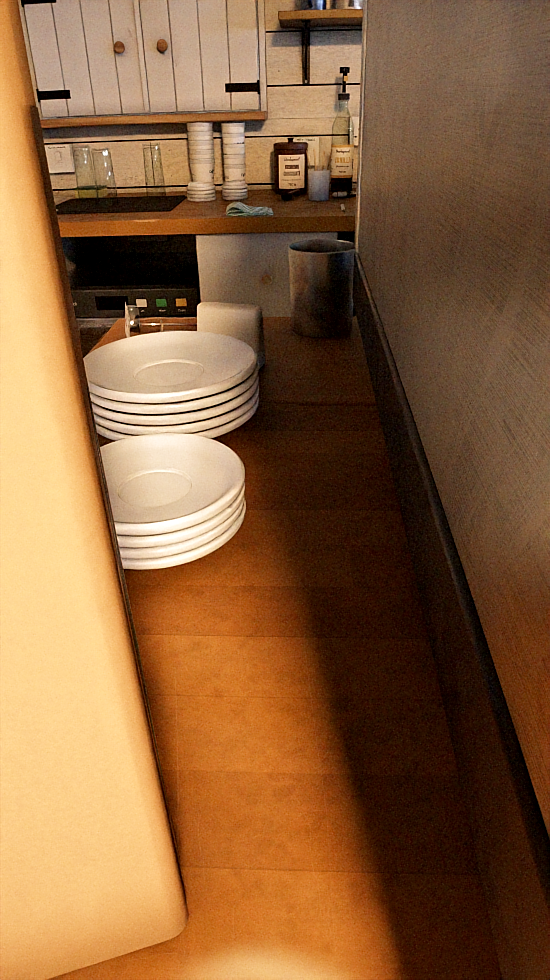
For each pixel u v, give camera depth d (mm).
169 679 324
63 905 188
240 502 402
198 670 329
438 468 261
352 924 224
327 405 610
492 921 169
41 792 158
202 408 499
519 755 159
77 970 213
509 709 168
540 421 147
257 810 263
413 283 322
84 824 170
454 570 224
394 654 335
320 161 2163
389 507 454
